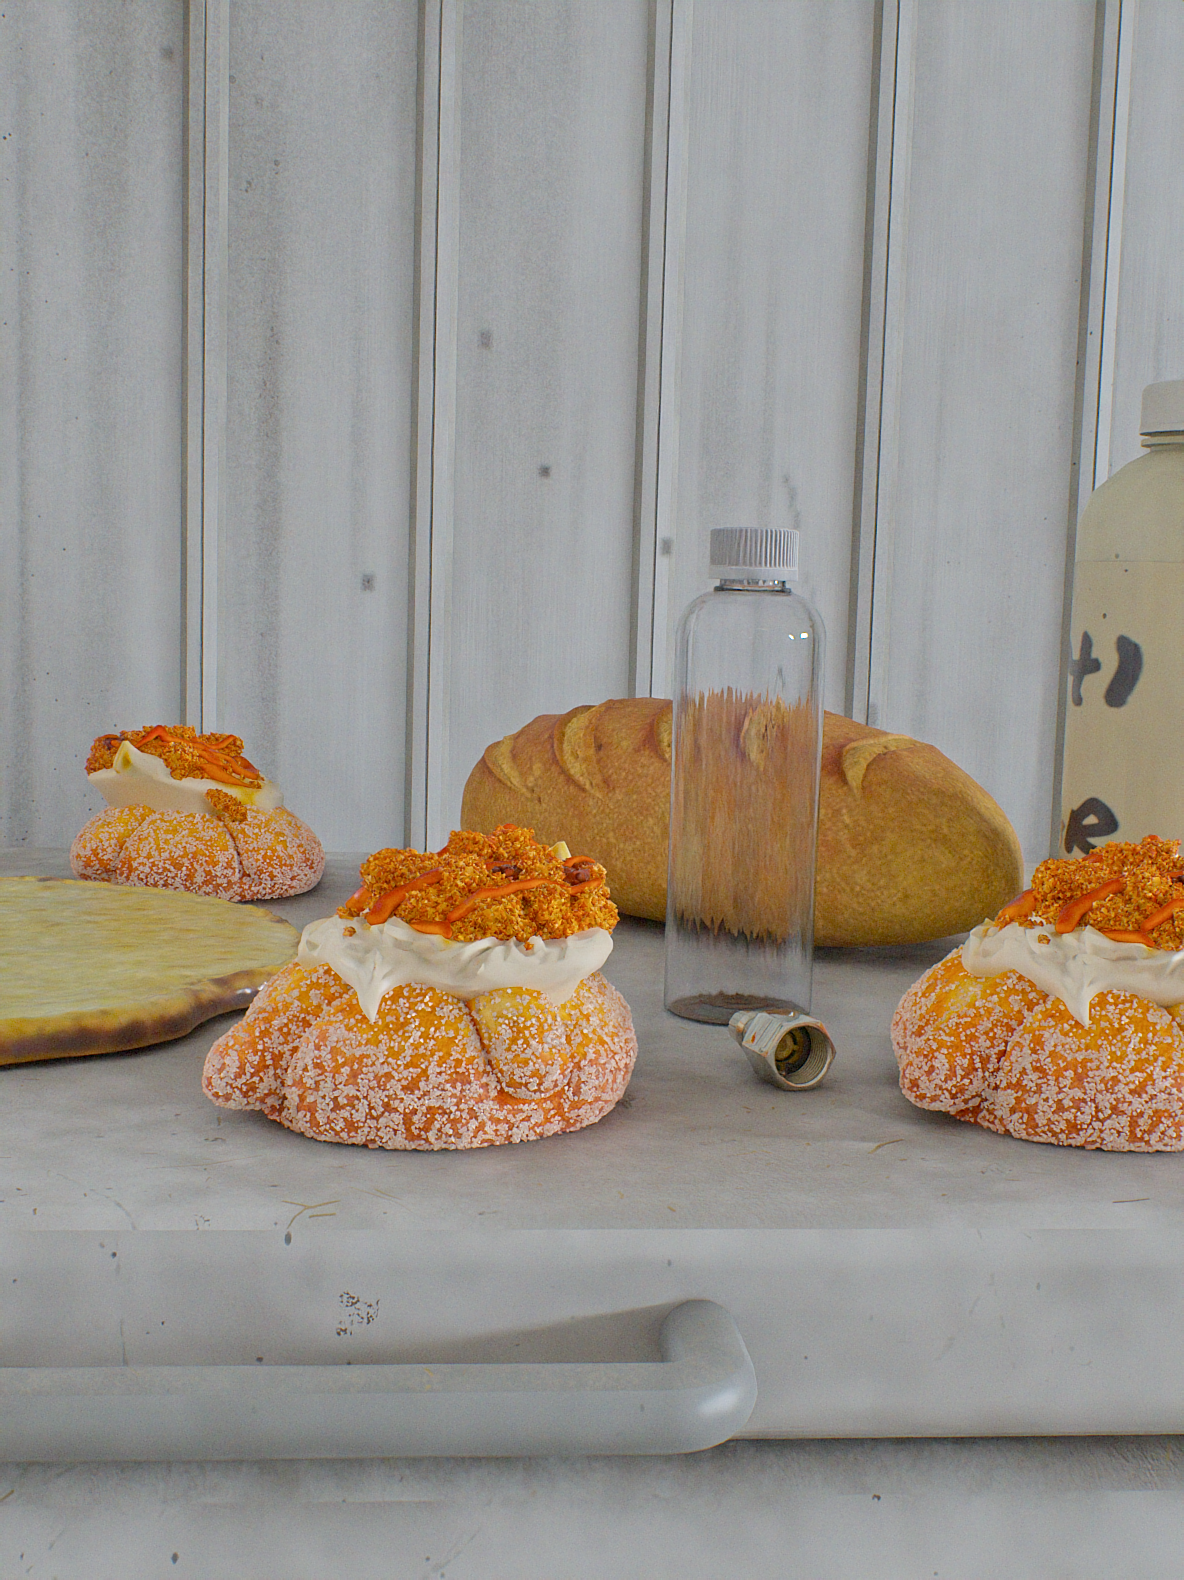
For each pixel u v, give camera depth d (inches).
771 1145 18.86
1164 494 24.91
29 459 39.91
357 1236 16.49
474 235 40.18
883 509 41.39
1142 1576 17.53
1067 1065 18.89
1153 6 40.83
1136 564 25.04
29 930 26.35
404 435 40.52
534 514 40.94
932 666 42.05
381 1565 16.89
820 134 40.54
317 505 40.53
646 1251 16.65
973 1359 16.98
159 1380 14.78
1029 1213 17.17
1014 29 40.64
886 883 27.44
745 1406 15.34
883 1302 16.85
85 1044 21.16
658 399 40.70
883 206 40.64
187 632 40.44
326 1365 15.09
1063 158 41.03
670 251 40.38
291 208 39.80
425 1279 16.47
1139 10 40.82
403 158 39.87
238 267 39.84
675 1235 16.73
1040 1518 17.56
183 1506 17.01
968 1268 16.88
